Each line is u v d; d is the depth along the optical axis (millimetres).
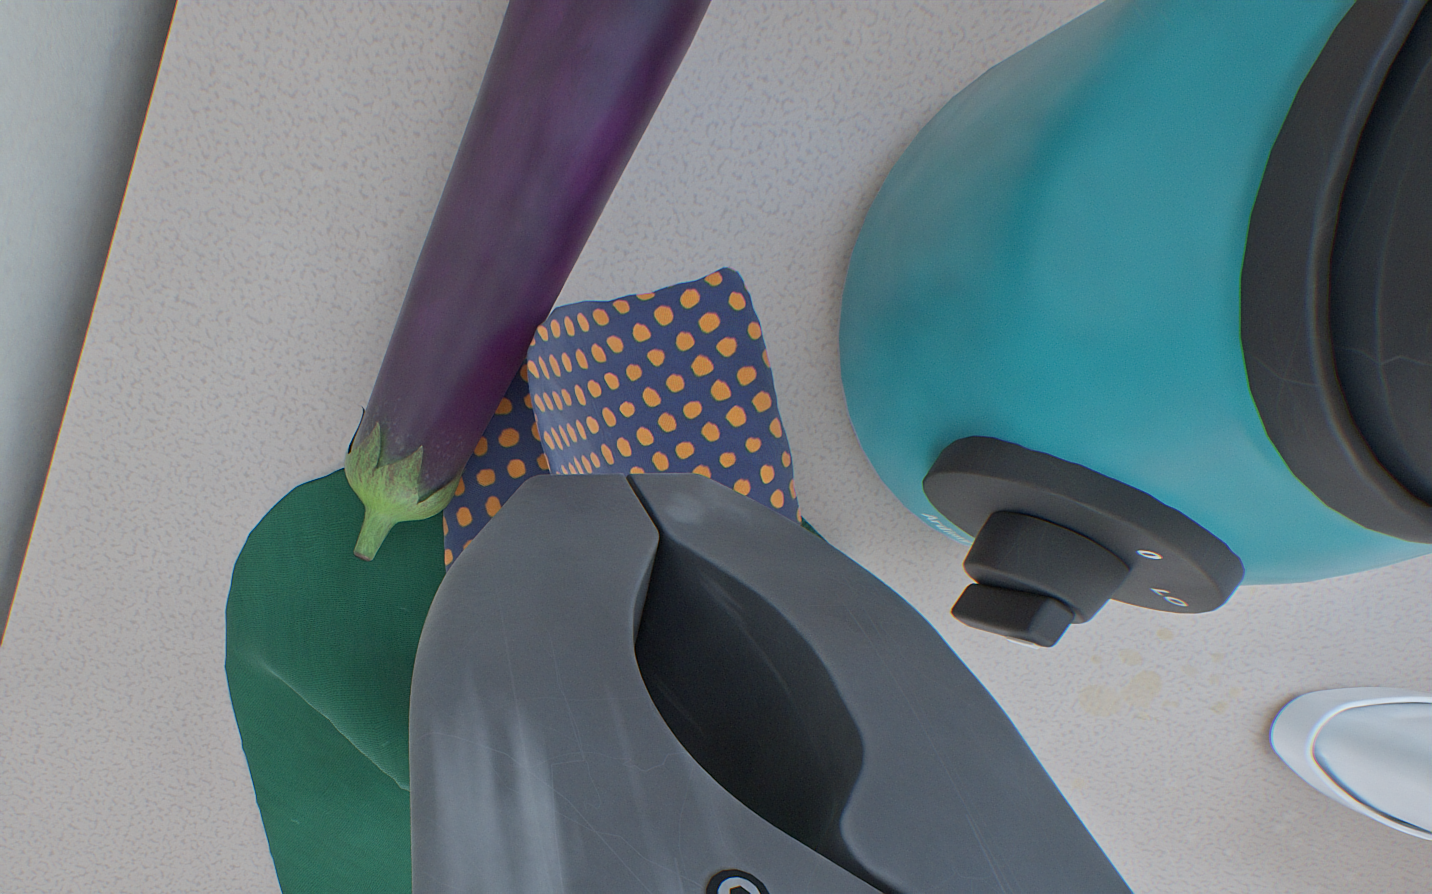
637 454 241
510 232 208
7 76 203
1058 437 177
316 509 262
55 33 214
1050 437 179
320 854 294
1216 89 144
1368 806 307
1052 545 194
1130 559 191
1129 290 155
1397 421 132
